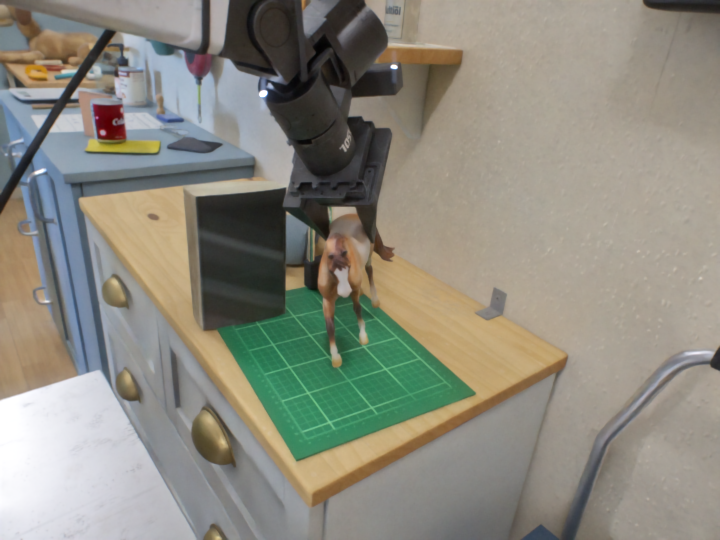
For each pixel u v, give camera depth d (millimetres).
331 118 474
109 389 604
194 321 683
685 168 537
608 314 637
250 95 1233
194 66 1302
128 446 532
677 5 453
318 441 509
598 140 601
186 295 740
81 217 1100
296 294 762
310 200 569
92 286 1171
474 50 709
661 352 596
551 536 643
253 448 566
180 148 1261
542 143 658
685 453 600
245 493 645
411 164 852
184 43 365
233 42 380
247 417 545
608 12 564
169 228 944
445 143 785
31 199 1282
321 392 574
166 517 464
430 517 636
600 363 660
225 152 1281
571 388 701
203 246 613
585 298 656
